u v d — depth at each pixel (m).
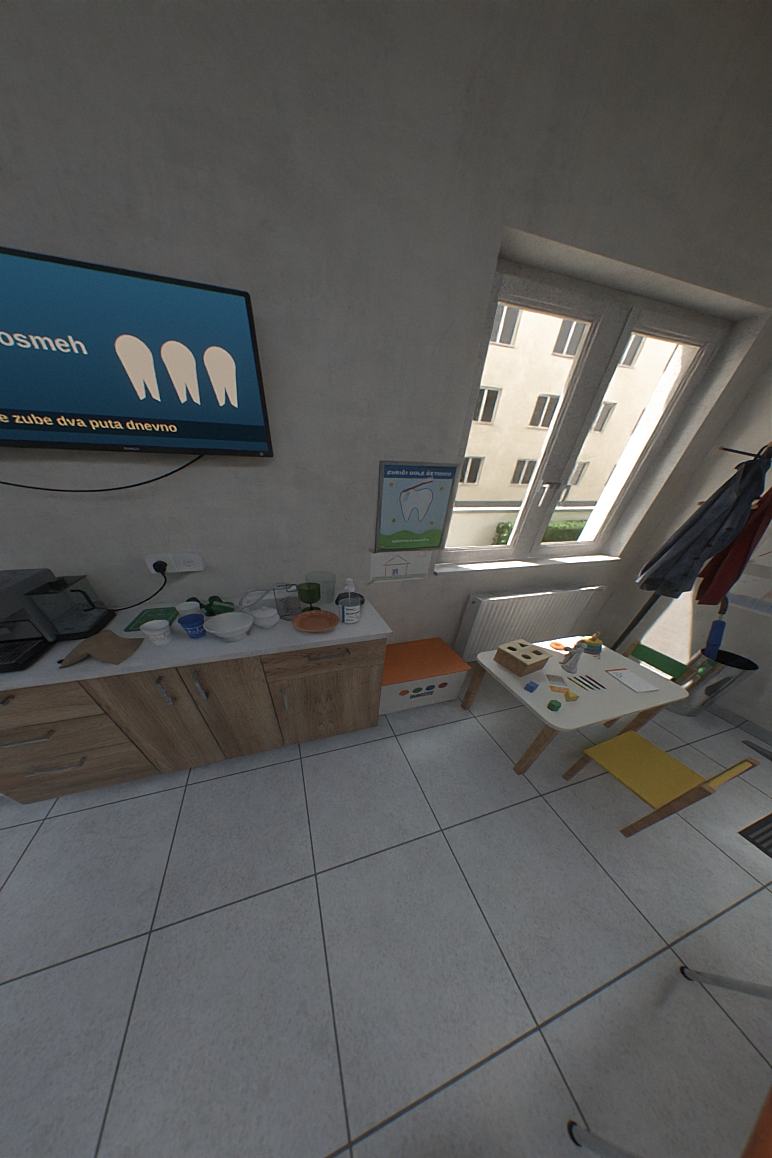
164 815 1.070
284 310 0.761
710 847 1.022
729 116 0.775
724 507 1.176
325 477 1.036
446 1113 0.585
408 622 1.609
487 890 0.901
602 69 0.671
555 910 0.863
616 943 0.805
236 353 0.743
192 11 0.512
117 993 0.707
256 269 0.706
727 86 0.742
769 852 1.011
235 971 0.743
